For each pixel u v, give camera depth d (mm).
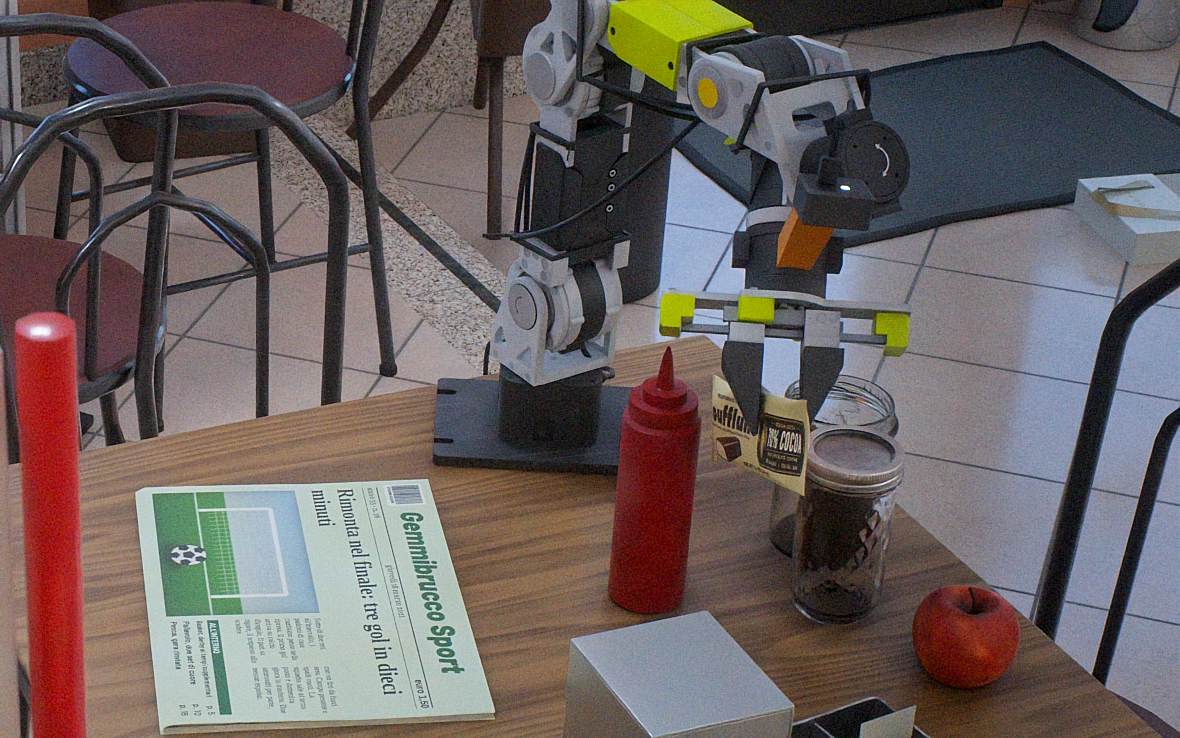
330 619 1951
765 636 1933
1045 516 3690
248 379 3774
